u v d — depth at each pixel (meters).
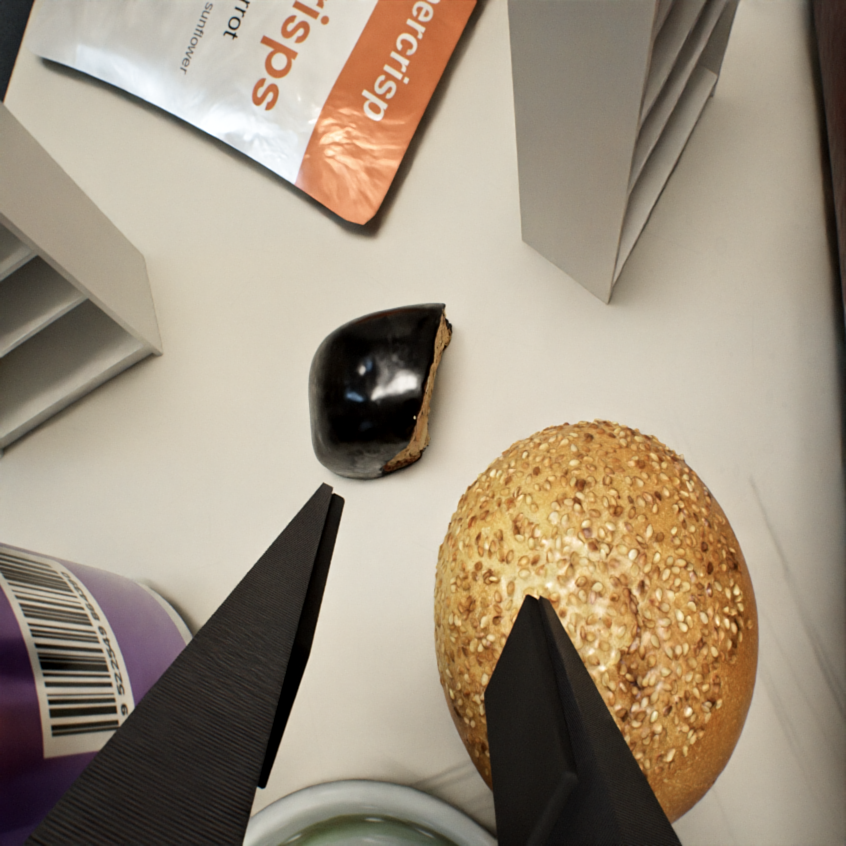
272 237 0.208
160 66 0.213
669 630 0.138
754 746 0.163
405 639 0.181
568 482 0.149
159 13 0.215
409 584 0.183
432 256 0.200
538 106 0.142
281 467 0.194
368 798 0.151
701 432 0.180
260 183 0.212
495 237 0.198
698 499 0.151
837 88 0.164
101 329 0.201
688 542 0.144
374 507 0.188
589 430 0.161
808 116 0.193
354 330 0.172
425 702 0.177
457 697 0.153
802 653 0.166
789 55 0.197
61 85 0.233
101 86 0.230
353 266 0.203
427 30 0.203
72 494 0.202
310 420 0.185
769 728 0.164
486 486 0.159
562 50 0.123
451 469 0.187
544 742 0.078
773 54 0.198
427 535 0.185
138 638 0.147
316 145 0.199
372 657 0.181
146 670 0.144
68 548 0.198
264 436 0.196
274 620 0.063
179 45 0.212
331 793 0.153
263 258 0.207
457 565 0.155
